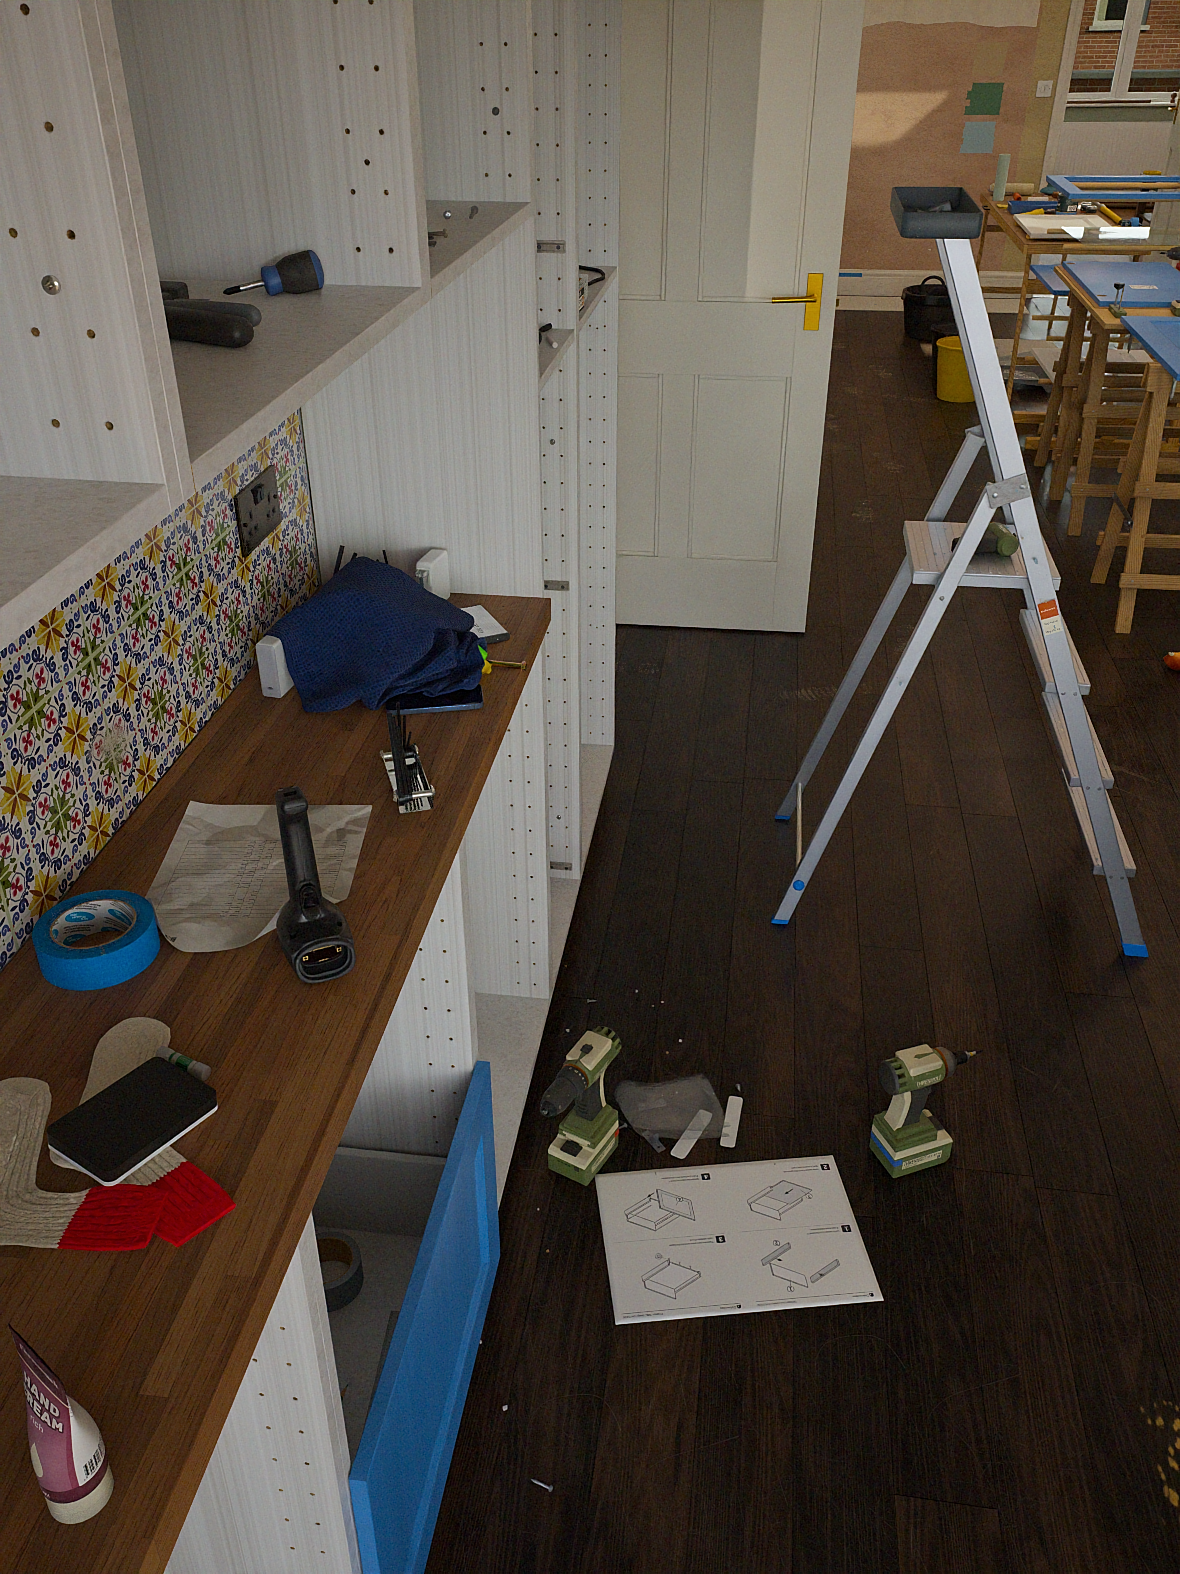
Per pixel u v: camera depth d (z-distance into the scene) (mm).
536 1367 1943
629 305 3710
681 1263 2100
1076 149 12058
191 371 984
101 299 710
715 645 4095
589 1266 2095
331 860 1454
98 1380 913
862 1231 2154
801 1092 2425
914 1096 2192
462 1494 1782
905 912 2900
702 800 3305
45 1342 938
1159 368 3925
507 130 1735
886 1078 2167
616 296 2782
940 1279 2075
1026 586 2481
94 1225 1021
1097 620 4247
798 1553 1716
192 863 1450
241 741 1688
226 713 1754
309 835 1259
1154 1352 1968
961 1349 1970
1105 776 2620
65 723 1377
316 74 1186
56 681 1354
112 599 1458
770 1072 2470
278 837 1494
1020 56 8007
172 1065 1149
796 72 3381
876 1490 1787
